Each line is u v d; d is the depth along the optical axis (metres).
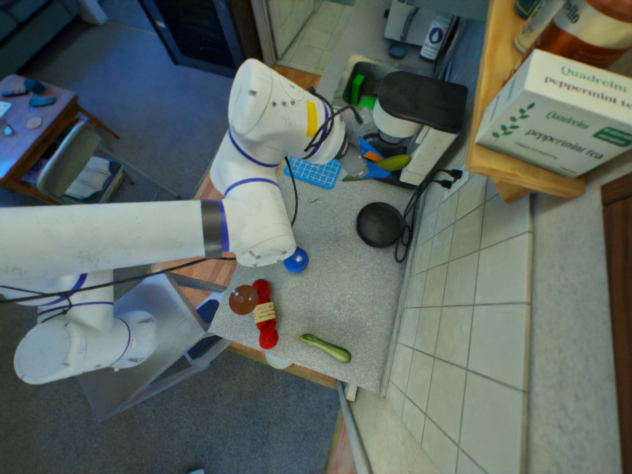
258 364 1.512
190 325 0.864
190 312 0.879
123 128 2.101
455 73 0.980
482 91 0.320
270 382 1.481
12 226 0.229
